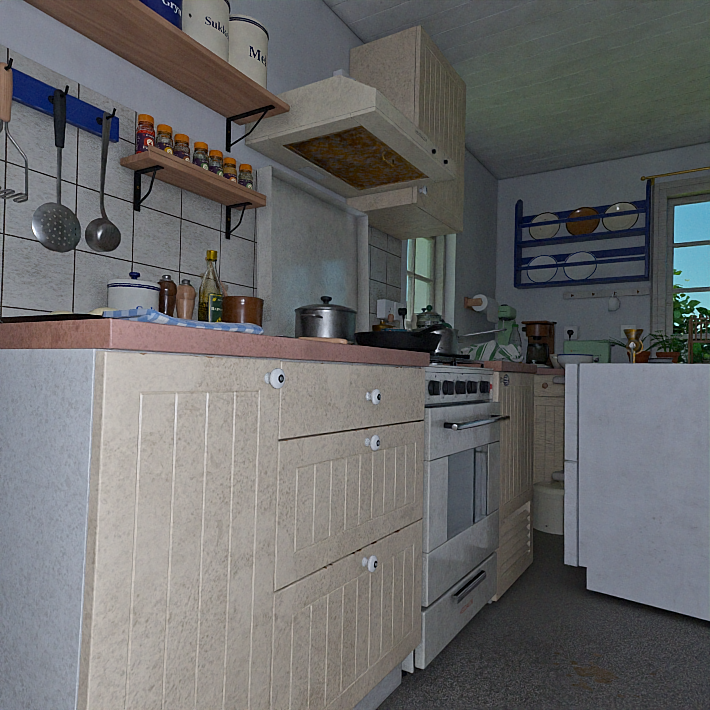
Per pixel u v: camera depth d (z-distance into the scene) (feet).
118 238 4.275
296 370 3.124
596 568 6.586
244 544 2.773
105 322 2.119
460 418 5.190
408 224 7.940
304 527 3.194
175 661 2.418
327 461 3.397
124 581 2.200
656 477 6.239
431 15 7.264
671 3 7.020
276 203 5.939
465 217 11.349
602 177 11.937
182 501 2.439
